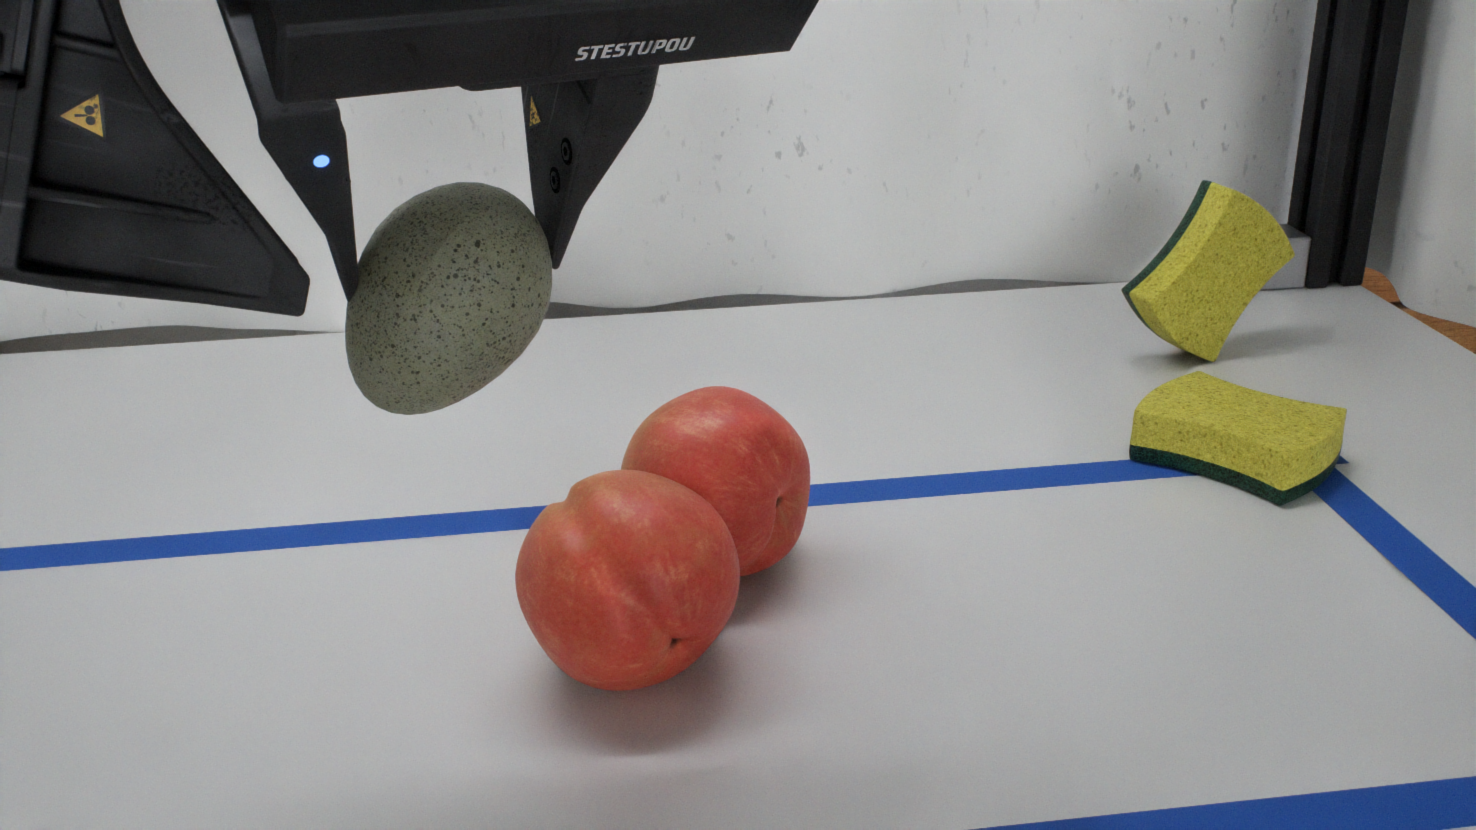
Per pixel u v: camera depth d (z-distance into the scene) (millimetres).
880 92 883
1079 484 665
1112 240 934
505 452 721
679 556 481
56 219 360
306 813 461
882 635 549
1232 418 663
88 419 781
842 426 737
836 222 915
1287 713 493
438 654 547
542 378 816
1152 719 493
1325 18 870
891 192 912
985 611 563
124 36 344
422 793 468
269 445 739
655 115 882
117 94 359
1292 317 869
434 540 635
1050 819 446
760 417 563
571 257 926
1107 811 449
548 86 416
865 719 498
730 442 550
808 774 471
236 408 789
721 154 907
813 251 926
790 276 937
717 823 449
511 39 289
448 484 688
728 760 479
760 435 557
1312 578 578
